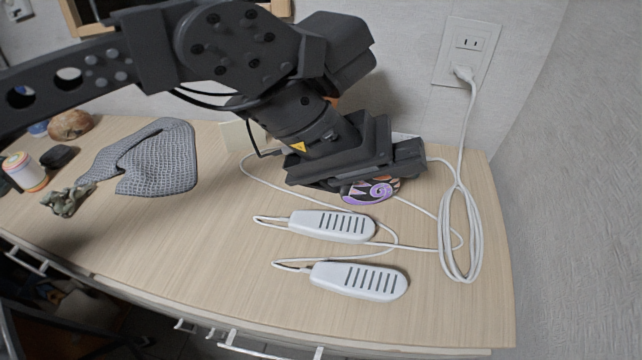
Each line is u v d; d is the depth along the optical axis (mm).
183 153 432
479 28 287
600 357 121
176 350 902
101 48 113
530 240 292
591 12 187
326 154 248
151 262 288
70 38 403
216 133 477
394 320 240
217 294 263
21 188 362
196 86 464
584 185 217
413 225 328
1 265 957
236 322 263
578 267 195
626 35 148
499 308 238
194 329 666
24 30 389
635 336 102
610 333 125
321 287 265
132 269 280
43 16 360
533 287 253
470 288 260
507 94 357
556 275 223
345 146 248
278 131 229
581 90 228
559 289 210
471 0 264
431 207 348
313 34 172
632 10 131
